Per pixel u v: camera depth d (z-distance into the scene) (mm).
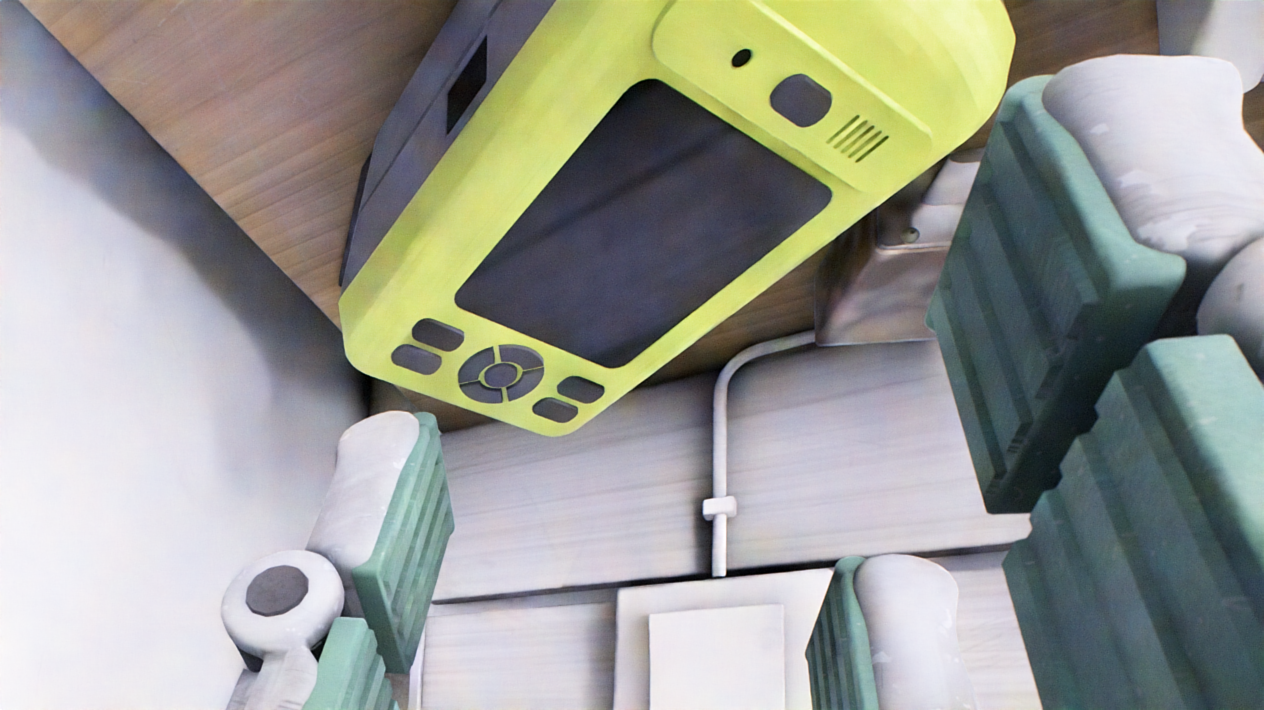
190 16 209
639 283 197
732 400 335
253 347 366
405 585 97
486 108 170
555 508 373
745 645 301
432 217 187
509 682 373
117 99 236
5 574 257
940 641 95
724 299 201
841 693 99
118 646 297
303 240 288
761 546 321
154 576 312
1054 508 53
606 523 358
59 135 276
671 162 165
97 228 290
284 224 281
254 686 87
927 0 137
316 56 218
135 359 305
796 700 295
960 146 230
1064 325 52
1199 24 148
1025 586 55
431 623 402
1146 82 56
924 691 91
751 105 151
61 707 275
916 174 167
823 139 157
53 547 273
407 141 206
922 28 140
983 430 64
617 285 198
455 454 409
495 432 398
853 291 252
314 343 409
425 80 200
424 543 105
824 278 274
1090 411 55
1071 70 60
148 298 311
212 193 269
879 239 234
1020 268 60
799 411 320
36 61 269
